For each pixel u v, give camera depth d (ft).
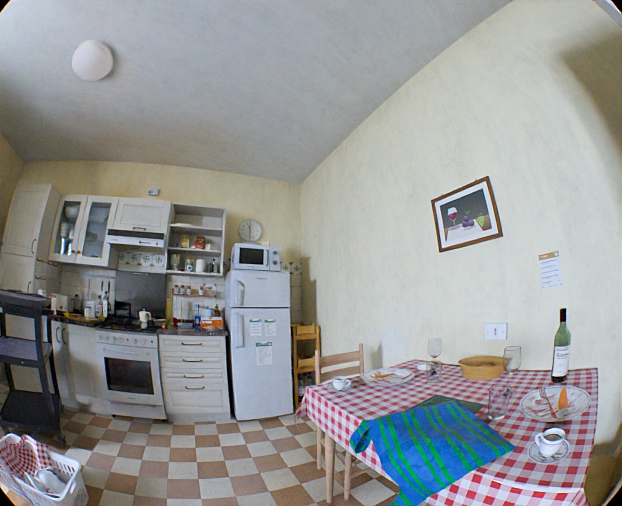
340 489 2.899
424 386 2.727
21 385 2.457
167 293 7.307
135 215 6.336
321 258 8.337
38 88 2.252
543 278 2.248
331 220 7.901
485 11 2.122
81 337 4.224
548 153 2.093
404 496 1.106
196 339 5.842
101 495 1.226
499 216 2.995
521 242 2.631
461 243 3.615
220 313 8.026
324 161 8.655
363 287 6.129
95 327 4.561
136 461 2.714
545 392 1.338
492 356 2.708
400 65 4.288
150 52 3.266
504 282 2.857
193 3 2.420
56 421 1.911
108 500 1.212
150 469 2.645
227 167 8.836
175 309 7.329
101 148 6.027
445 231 3.968
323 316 7.887
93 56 2.422
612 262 1.213
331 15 3.124
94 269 6.133
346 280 6.862
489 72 2.738
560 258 2.019
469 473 0.868
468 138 3.454
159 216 6.729
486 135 3.099
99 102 4.068
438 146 4.116
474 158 3.383
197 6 2.519
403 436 1.567
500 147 2.880
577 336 1.587
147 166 7.676
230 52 3.889
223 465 3.505
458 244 3.671
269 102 5.667
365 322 5.906
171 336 5.542
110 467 2.114
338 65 4.474
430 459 1.182
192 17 2.748
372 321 5.667
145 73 3.806
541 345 2.098
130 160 7.236
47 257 4.465
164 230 6.725
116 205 6.050
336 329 7.098
